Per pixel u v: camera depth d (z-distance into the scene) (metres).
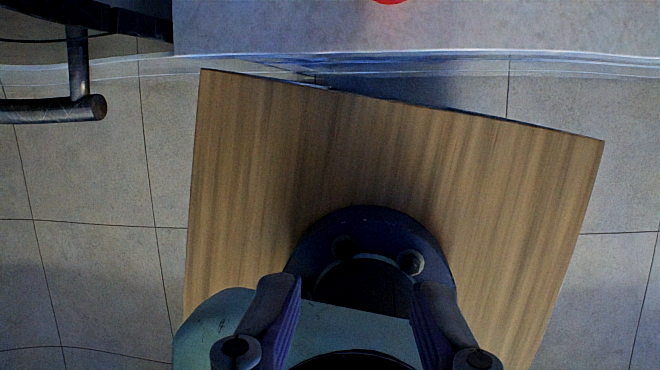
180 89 1.237
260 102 0.367
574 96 1.146
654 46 0.277
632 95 1.127
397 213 0.368
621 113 1.143
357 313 0.234
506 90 1.160
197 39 0.305
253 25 0.299
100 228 1.370
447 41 0.291
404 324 0.231
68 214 1.372
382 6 0.289
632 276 1.252
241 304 0.222
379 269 0.319
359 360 0.205
